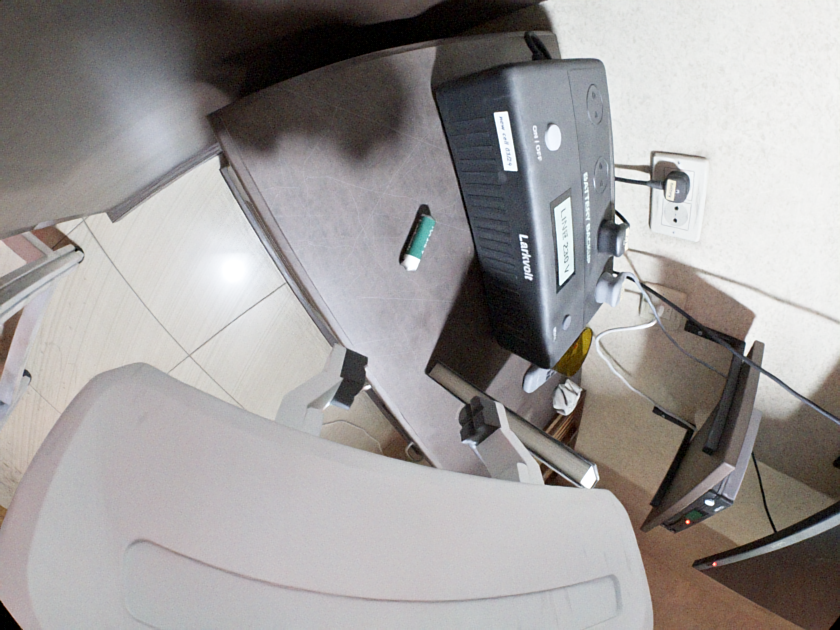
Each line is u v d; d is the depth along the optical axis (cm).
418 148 24.1
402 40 33.7
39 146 7.7
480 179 24.2
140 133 18.1
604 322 57.8
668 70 23.7
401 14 22.2
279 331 76.1
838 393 20.0
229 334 67.6
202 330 63.0
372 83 19.7
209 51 13.0
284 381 81.0
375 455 7.8
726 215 28.0
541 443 22.8
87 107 8.9
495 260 29.0
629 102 30.2
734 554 27.4
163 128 21.2
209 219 57.3
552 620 5.5
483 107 19.4
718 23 15.7
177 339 59.4
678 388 49.4
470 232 30.9
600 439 83.9
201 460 5.1
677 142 28.5
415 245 25.6
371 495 6.6
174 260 54.7
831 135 12.2
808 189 17.3
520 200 22.3
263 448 6.1
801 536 15.0
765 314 28.6
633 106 30.2
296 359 81.6
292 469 6.1
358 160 21.4
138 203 43.0
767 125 18.1
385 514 6.4
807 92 12.3
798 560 15.3
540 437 23.2
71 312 41.0
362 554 5.4
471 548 6.6
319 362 86.6
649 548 98.6
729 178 25.3
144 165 28.3
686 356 44.5
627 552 8.3
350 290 24.6
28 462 33.9
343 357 11.1
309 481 6.1
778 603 18.8
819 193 16.2
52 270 27.9
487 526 7.3
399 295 27.8
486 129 20.5
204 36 10.9
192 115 23.4
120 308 48.8
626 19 23.1
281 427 6.9
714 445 25.8
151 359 55.9
